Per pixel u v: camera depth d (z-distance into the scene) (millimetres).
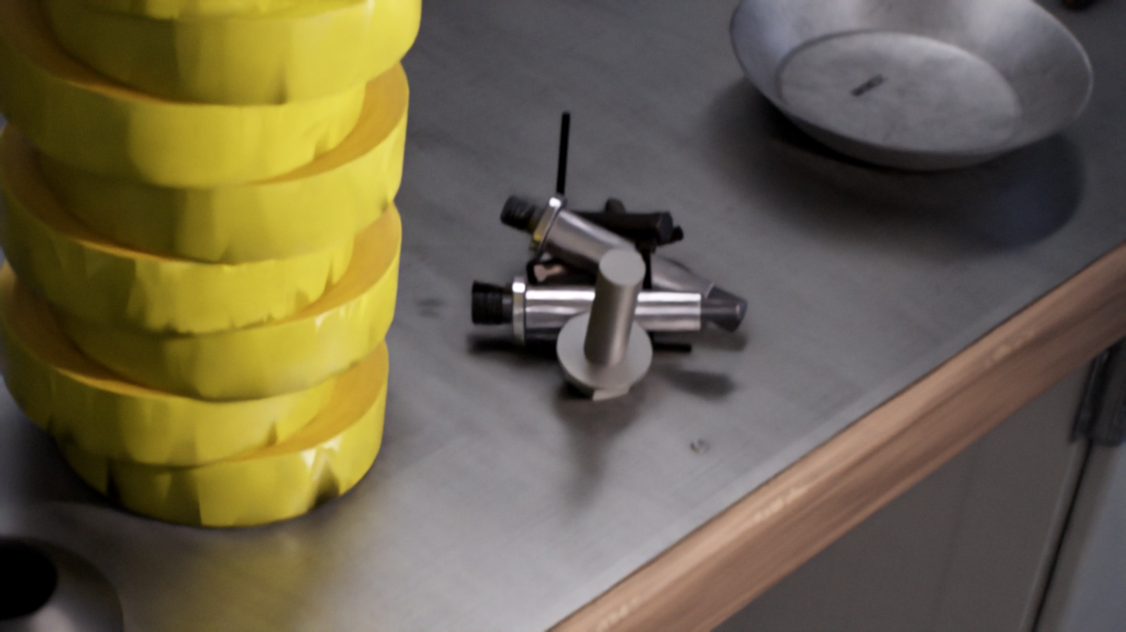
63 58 825
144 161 824
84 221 862
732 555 967
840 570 1406
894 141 1144
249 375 891
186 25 796
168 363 889
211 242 848
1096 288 1098
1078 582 1313
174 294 860
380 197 875
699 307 1018
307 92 816
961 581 1349
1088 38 1247
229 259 852
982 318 1074
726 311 1017
